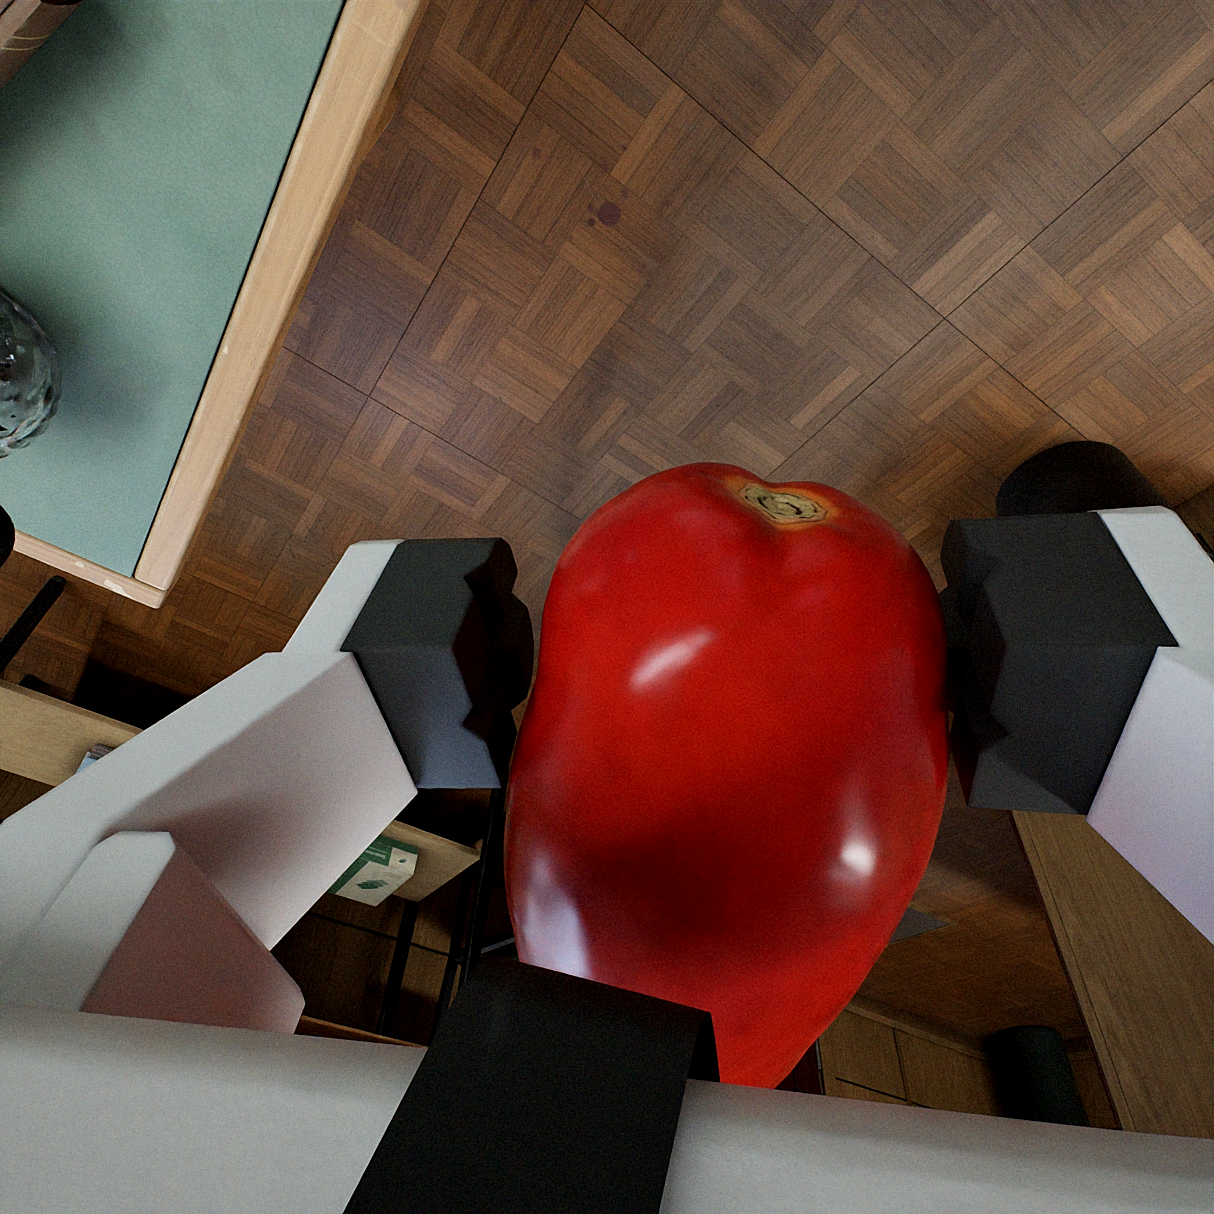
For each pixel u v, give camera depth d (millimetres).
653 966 58
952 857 2223
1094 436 1233
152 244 340
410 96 967
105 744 1660
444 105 971
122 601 1692
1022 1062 3069
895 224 1031
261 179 318
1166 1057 1002
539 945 66
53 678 1918
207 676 1867
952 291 1088
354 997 2009
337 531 1497
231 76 293
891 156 976
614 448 1312
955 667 66
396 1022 2034
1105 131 942
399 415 1297
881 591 52
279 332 368
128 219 334
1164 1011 1025
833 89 930
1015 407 1207
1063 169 973
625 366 1202
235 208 327
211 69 292
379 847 1848
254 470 1405
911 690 53
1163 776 51
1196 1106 955
